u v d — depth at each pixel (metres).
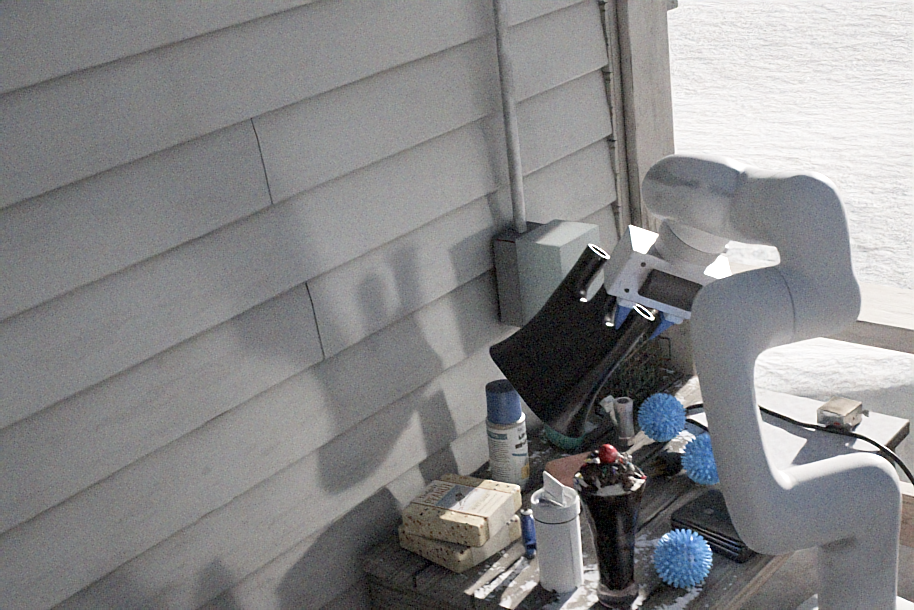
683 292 1.670
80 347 1.457
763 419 2.055
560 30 2.020
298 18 1.631
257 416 1.673
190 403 1.584
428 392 1.919
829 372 2.742
